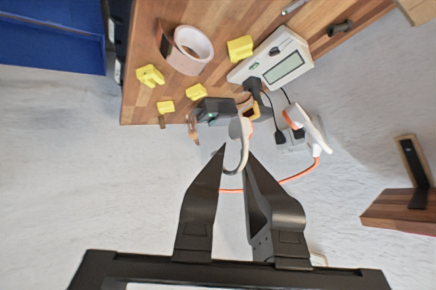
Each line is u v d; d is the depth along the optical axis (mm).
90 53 1195
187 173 1458
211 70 541
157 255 78
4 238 836
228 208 1268
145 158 1304
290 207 90
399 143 475
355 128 583
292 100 763
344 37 527
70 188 1014
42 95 1047
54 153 1016
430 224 283
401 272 523
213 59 489
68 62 1107
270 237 87
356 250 616
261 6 355
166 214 1261
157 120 864
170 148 1437
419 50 451
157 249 1139
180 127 1531
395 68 491
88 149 1107
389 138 515
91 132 1140
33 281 840
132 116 749
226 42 435
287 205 91
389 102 508
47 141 1013
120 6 602
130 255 77
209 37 406
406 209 347
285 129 710
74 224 983
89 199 1047
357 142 583
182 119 934
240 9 351
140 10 308
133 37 359
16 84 998
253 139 981
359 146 579
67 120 1085
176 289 1049
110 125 1216
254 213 125
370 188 565
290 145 697
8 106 955
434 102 438
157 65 461
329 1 381
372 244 575
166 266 73
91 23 888
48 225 926
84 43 1190
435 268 465
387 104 512
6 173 893
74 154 1064
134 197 1183
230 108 771
